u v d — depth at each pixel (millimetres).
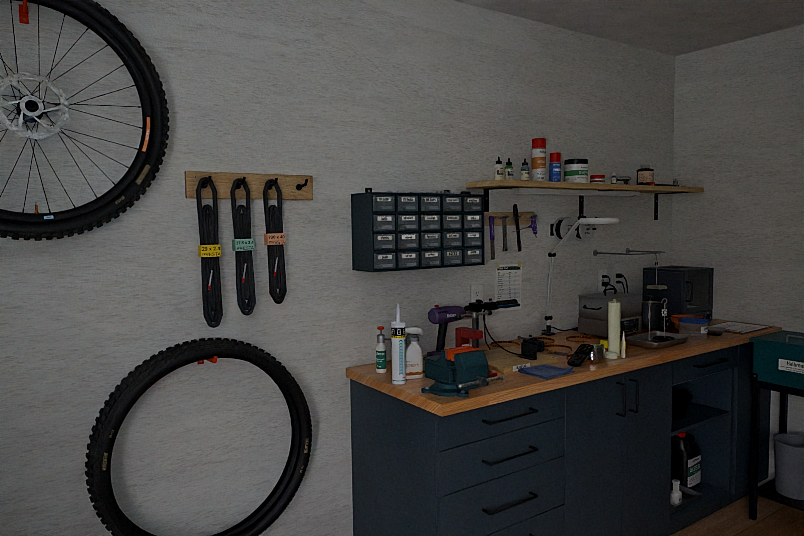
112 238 1914
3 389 1770
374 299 2479
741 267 3329
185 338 2057
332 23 2309
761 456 3191
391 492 2194
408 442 2086
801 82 3042
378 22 2424
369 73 2412
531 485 2201
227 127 2102
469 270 2761
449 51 2633
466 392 1982
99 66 1869
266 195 2132
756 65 3213
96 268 1892
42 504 1841
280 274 2162
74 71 1831
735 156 3326
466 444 2014
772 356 2883
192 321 2068
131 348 1962
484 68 2751
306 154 2275
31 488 1823
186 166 2031
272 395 2247
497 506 2108
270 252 2140
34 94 1776
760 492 2982
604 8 2756
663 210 3595
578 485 2352
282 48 2201
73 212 1768
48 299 1823
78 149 1848
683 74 3546
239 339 2165
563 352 2614
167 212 2004
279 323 2248
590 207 3218
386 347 2524
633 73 3367
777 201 3162
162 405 2026
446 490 1973
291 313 2273
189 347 2009
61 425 1859
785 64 3098
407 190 2544
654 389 2608
